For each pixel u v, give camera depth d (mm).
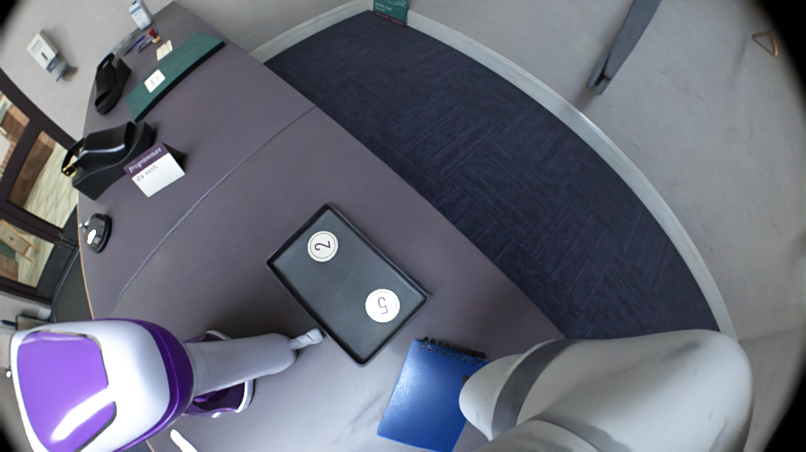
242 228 336
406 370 269
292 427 251
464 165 1391
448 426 246
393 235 328
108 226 336
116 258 324
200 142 394
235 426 247
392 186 350
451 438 240
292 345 258
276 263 317
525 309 293
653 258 1175
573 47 1069
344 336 287
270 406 260
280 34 1690
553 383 80
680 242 1132
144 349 83
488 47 1547
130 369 71
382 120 1503
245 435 243
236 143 386
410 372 268
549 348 106
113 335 76
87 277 311
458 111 1521
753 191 467
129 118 452
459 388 260
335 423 255
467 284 306
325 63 1718
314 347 286
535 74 1431
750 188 483
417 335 289
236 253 325
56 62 413
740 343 675
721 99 467
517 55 1424
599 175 1370
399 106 1539
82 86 714
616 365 60
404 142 1446
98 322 82
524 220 1282
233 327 292
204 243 330
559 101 1418
